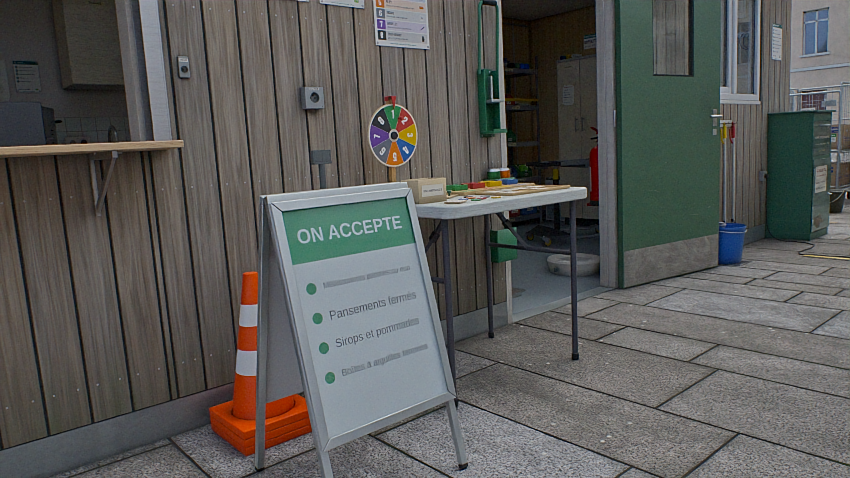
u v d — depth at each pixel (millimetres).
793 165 5167
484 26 2975
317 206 1634
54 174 1846
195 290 2161
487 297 3018
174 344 2121
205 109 2130
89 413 1959
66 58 4149
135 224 2009
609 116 3761
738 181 4975
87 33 4150
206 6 2104
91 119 4492
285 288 1555
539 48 7459
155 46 1931
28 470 1859
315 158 2196
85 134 4474
